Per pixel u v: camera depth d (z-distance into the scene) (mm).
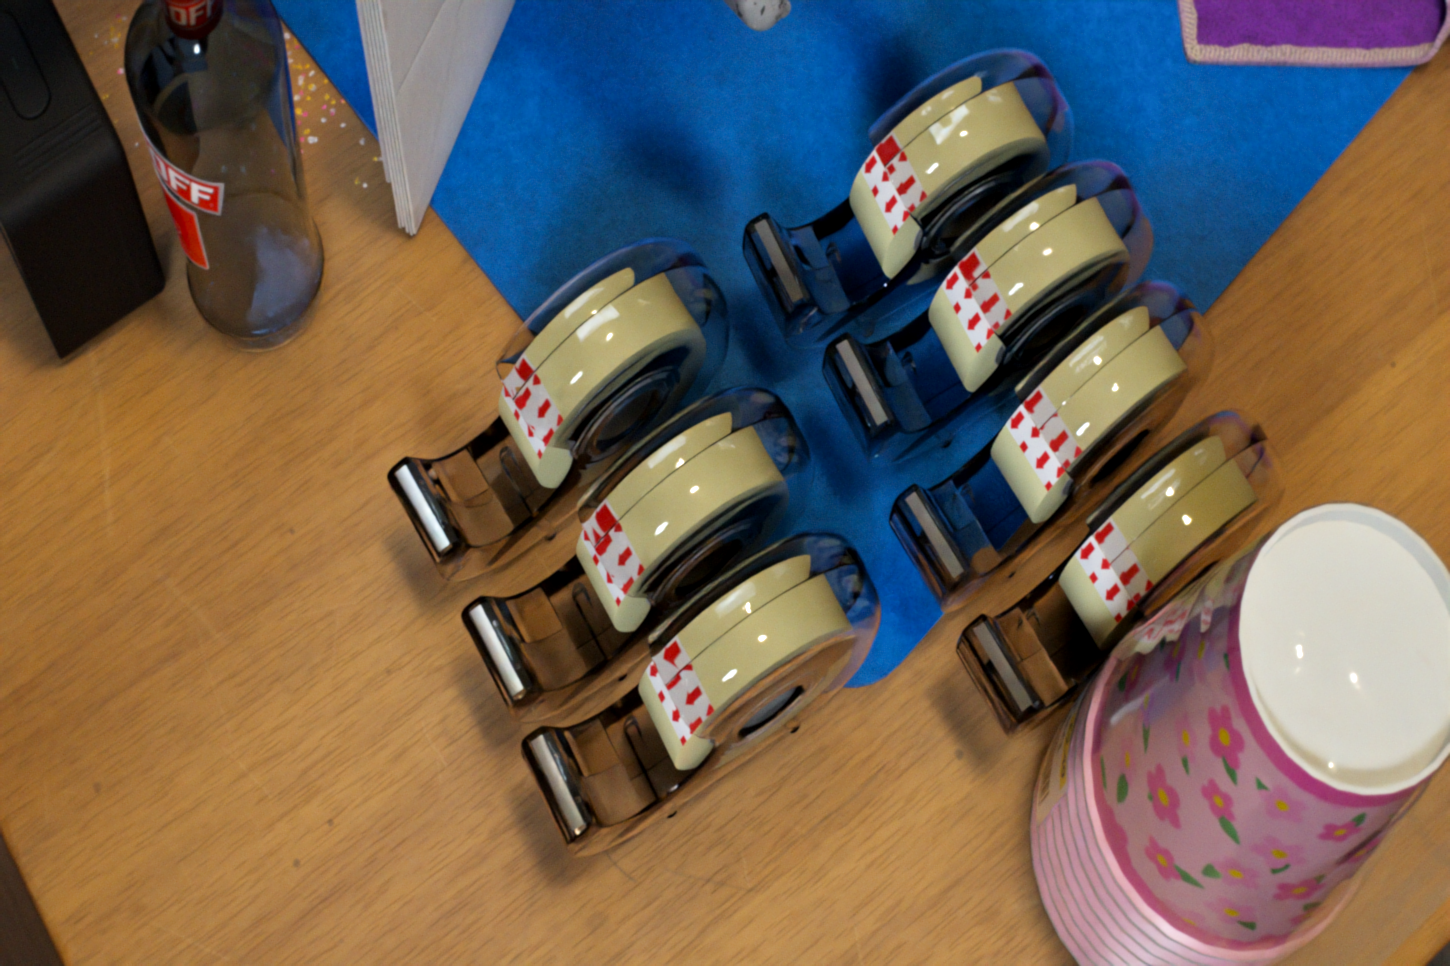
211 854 551
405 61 544
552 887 556
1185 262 626
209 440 586
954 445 602
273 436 588
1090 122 638
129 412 586
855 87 635
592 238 612
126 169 535
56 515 575
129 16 625
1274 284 630
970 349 560
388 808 559
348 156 616
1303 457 613
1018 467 554
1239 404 617
